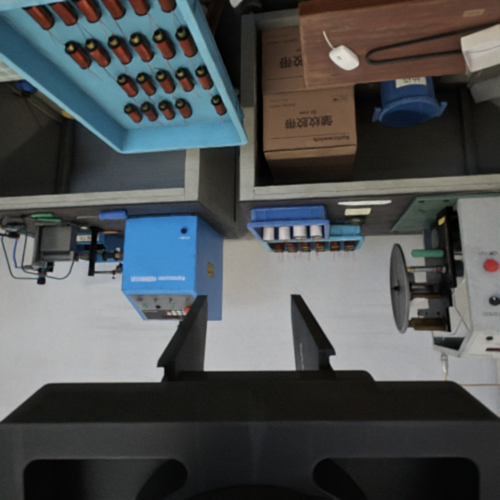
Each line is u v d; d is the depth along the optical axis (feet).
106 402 0.274
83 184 6.392
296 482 0.248
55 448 0.248
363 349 6.555
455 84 5.503
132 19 2.333
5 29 2.336
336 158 4.324
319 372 0.349
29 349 7.682
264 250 7.211
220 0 3.311
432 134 5.598
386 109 4.512
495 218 3.483
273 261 7.138
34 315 7.811
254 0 4.390
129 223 4.470
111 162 6.378
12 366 7.676
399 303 4.462
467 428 0.245
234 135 3.505
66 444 0.248
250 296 7.087
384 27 2.437
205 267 4.578
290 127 4.201
